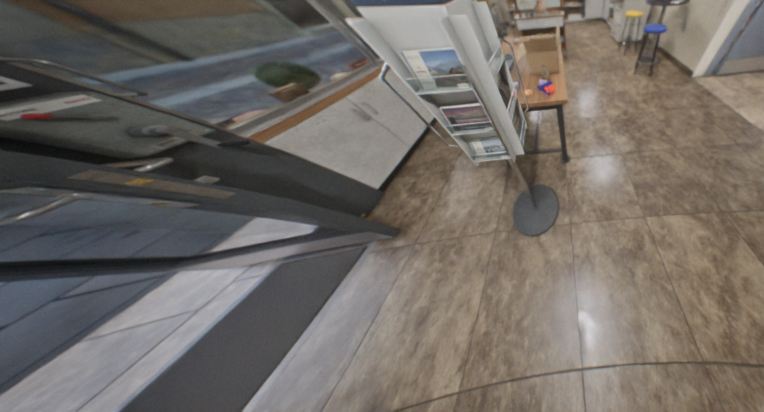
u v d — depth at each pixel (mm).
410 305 1159
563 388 919
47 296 1490
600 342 995
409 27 400
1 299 1518
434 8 377
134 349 1243
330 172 1379
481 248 1325
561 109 1318
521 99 1232
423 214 1540
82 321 1370
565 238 1329
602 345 988
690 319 1038
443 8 378
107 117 859
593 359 963
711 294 1101
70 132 830
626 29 3928
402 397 959
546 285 1156
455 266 1265
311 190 1295
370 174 1607
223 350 1168
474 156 731
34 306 1463
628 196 1523
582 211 1457
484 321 1077
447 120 577
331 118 1407
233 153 1077
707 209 1421
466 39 423
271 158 1169
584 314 1062
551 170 1757
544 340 1011
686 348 977
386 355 1047
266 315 1231
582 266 1208
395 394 968
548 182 1665
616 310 1066
